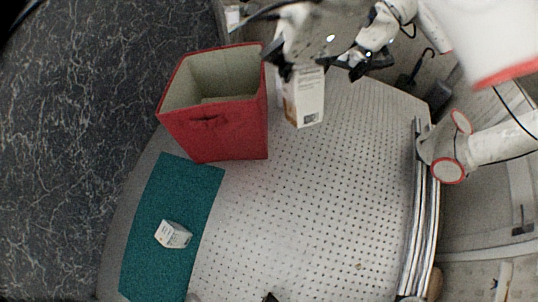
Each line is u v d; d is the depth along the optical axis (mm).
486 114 834
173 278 462
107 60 294
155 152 623
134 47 370
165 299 430
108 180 465
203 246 517
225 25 731
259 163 624
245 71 559
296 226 555
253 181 600
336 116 715
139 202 541
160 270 465
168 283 453
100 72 290
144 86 505
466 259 755
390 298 475
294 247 531
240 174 606
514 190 528
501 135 247
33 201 136
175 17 457
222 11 645
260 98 381
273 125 683
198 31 625
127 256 463
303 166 627
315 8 123
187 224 531
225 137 481
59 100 180
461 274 750
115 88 379
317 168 627
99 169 412
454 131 426
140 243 488
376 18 230
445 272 903
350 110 732
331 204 584
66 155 258
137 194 555
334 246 537
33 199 136
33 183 136
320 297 478
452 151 393
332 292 485
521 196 466
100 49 246
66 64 154
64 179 262
